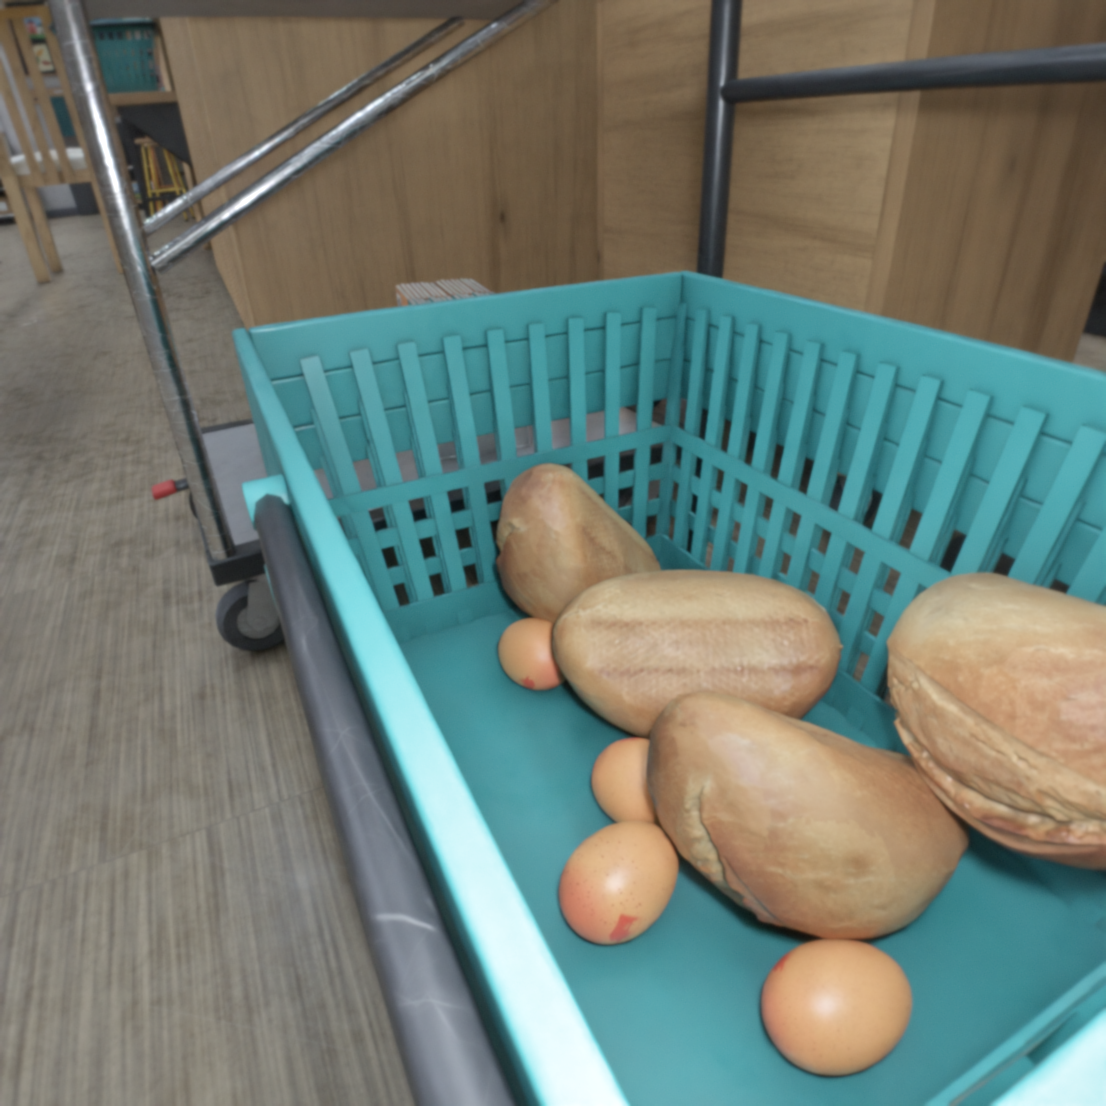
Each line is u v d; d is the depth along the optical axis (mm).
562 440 804
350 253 1104
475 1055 80
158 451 1171
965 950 289
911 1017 268
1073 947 287
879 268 644
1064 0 573
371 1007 397
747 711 256
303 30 942
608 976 289
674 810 264
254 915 448
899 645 261
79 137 2838
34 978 412
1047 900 306
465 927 88
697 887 322
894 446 365
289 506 216
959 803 239
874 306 660
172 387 520
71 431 1282
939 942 293
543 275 1260
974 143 606
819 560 415
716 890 320
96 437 1246
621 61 934
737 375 464
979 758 219
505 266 1222
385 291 1155
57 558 866
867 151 623
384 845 105
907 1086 247
